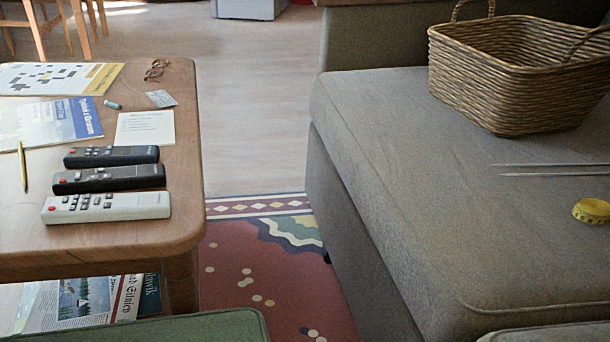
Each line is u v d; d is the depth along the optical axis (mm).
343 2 1149
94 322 885
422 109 988
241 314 643
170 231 627
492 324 580
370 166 861
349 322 1124
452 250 652
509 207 717
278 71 2498
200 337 603
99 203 641
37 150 808
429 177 788
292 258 1309
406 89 1081
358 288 981
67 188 686
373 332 906
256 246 1353
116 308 913
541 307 583
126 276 984
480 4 1200
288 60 2634
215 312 651
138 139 828
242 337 606
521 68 779
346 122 1001
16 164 770
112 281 973
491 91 850
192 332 611
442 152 852
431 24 1214
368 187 849
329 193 1152
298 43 2876
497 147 860
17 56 2728
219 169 1710
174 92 1007
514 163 813
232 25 3209
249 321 632
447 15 1205
